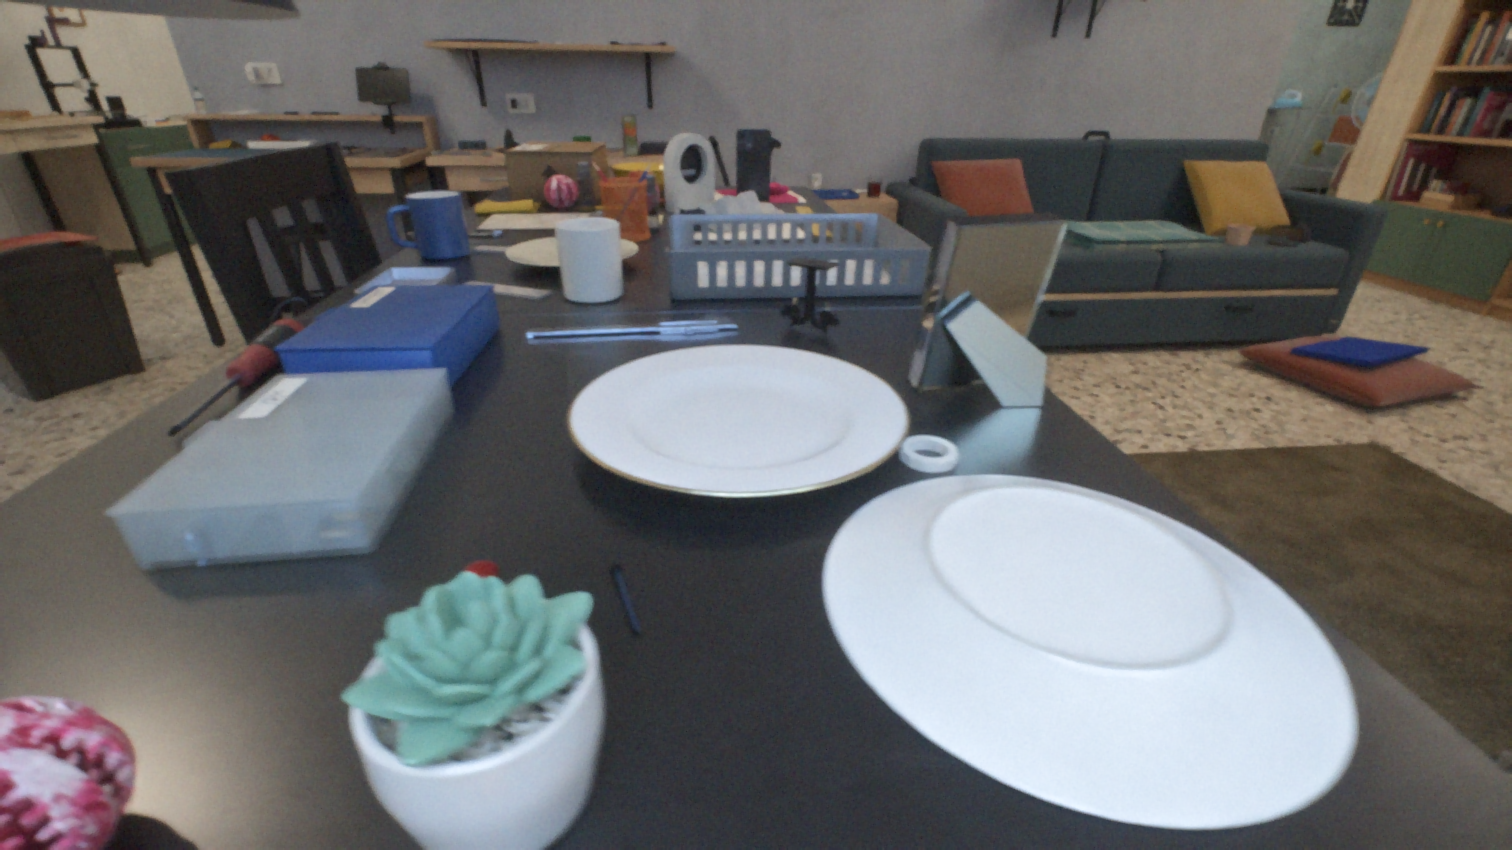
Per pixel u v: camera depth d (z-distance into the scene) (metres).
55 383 2.363
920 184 3.098
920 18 2.953
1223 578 0.357
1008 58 3.064
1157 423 2.294
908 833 0.258
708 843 0.254
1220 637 0.313
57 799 0.217
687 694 0.315
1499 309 3.375
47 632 0.345
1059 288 2.702
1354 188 4.533
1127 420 2.312
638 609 0.365
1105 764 0.275
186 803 0.265
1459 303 3.548
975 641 0.317
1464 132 3.513
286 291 3.203
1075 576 0.353
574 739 0.232
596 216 1.320
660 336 0.751
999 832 0.259
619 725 0.299
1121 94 3.187
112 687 0.315
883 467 0.502
